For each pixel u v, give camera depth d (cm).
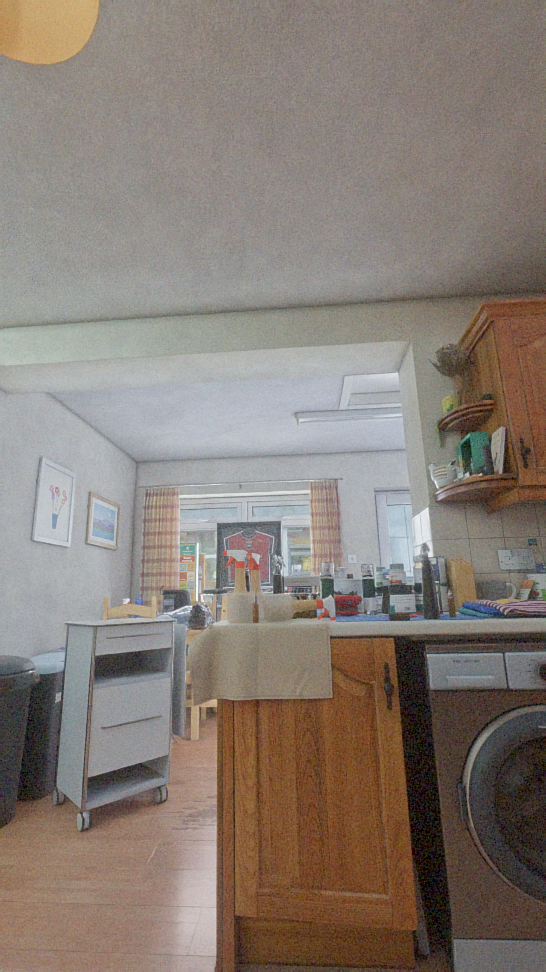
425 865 138.2
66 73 123.9
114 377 250.2
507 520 195.5
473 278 210.7
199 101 131.9
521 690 124.6
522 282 214.2
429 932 130.8
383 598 136.7
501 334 181.2
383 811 119.0
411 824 156.1
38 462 302.4
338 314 226.7
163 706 225.0
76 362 233.2
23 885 156.8
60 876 161.5
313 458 471.2
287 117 137.0
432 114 137.1
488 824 113.0
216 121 137.7
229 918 118.4
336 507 442.2
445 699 125.3
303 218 174.5
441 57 122.3
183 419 371.6
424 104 134.2
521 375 177.3
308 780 123.4
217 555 466.6
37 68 122.5
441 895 121.6
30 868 166.7
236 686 128.5
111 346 232.4
